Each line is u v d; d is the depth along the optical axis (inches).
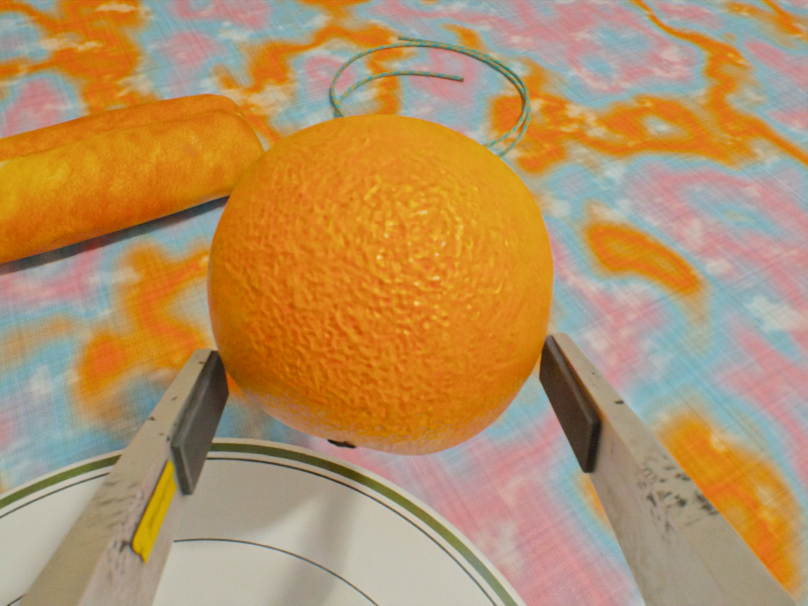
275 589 7.86
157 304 11.20
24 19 17.14
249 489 8.36
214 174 11.65
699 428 10.21
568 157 14.58
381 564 7.89
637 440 3.78
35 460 9.25
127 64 16.02
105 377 10.20
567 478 9.53
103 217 10.99
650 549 3.44
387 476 9.39
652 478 3.44
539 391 10.49
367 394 3.85
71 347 10.53
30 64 15.78
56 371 10.22
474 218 3.90
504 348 4.02
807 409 10.56
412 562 7.88
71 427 9.61
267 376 4.09
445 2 19.14
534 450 9.80
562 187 13.88
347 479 8.43
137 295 11.30
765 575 2.79
